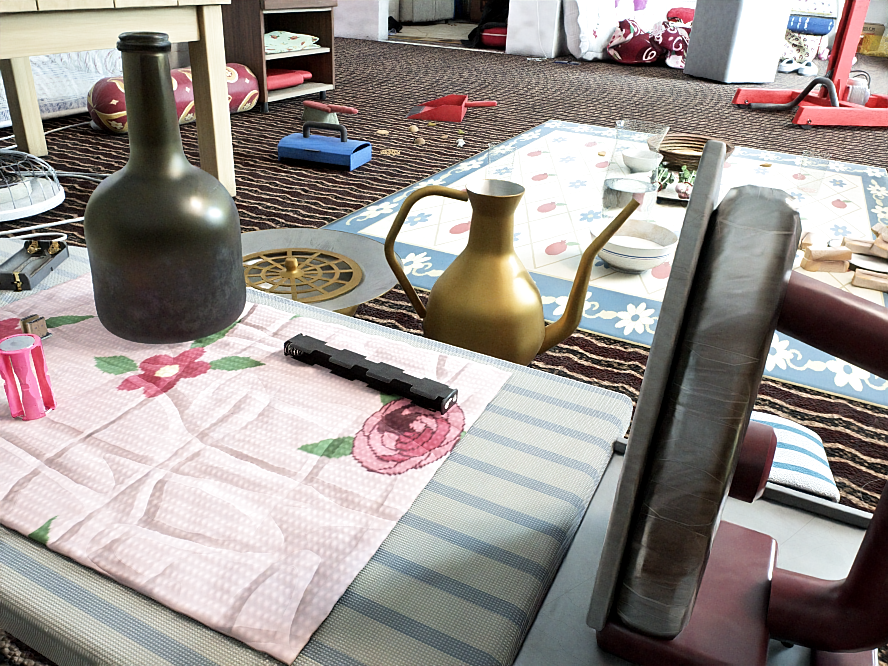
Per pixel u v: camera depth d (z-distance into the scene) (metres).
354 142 1.822
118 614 0.306
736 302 0.249
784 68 4.391
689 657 0.291
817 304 0.251
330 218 1.465
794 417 0.874
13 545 0.338
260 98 2.390
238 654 0.292
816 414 0.883
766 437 0.284
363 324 0.567
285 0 2.321
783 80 4.071
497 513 0.377
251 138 2.080
